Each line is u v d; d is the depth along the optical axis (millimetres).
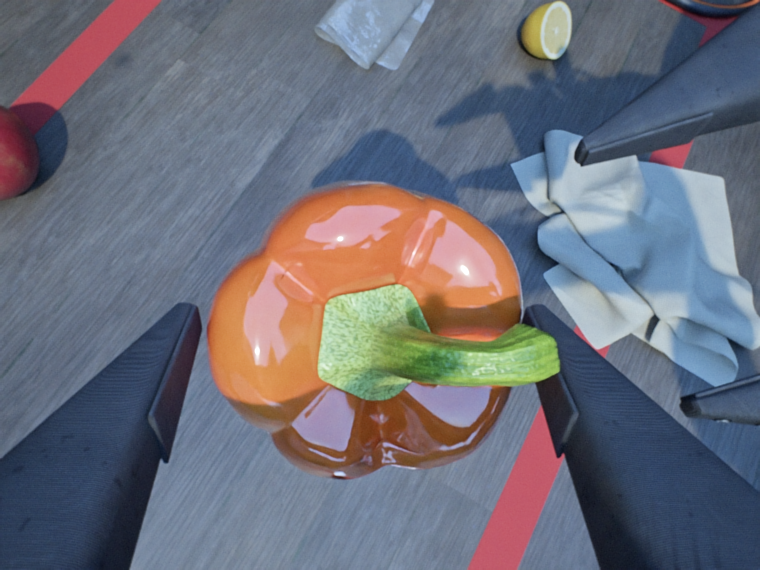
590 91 676
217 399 493
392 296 134
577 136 632
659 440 102
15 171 480
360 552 471
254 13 636
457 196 599
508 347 109
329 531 472
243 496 471
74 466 92
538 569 488
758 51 157
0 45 573
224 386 129
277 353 125
